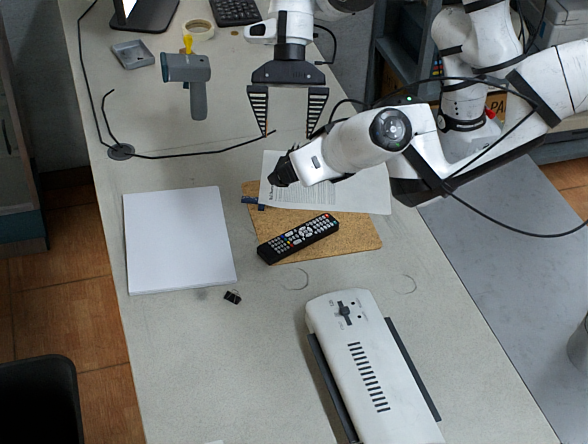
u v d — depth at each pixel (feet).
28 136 9.627
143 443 7.779
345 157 4.243
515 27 9.588
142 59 7.282
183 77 6.111
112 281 9.298
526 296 5.982
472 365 4.932
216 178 6.128
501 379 4.864
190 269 5.384
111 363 8.453
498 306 5.899
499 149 4.182
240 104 6.853
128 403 8.103
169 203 5.855
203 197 5.919
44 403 7.266
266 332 5.055
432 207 6.669
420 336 5.082
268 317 5.145
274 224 5.768
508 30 6.201
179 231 5.646
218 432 4.518
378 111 4.061
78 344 8.617
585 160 11.329
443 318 5.199
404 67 9.723
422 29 9.430
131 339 4.972
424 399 4.605
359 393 4.486
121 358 8.505
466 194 6.808
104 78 7.057
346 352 4.681
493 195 6.813
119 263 5.438
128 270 5.354
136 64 7.162
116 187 6.006
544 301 5.953
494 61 6.223
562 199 6.812
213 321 5.103
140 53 7.355
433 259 5.587
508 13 6.197
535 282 6.091
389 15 10.205
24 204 9.135
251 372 4.827
